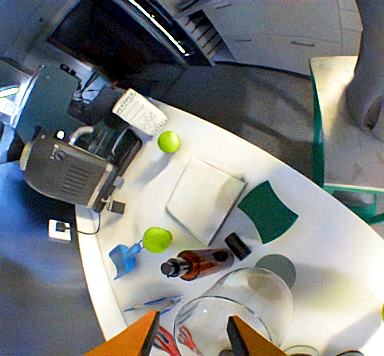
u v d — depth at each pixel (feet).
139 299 1.205
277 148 3.778
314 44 2.228
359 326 0.301
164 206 1.359
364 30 0.312
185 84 7.401
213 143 1.242
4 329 0.406
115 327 1.103
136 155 1.918
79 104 3.460
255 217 0.799
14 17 1.356
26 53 3.432
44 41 3.624
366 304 0.333
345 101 0.900
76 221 1.991
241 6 2.529
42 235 1.392
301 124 3.486
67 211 2.000
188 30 4.907
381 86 0.440
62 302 0.992
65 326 0.820
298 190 0.768
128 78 15.197
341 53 1.846
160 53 9.270
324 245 0.596
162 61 10.804
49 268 1.171
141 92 10.761
